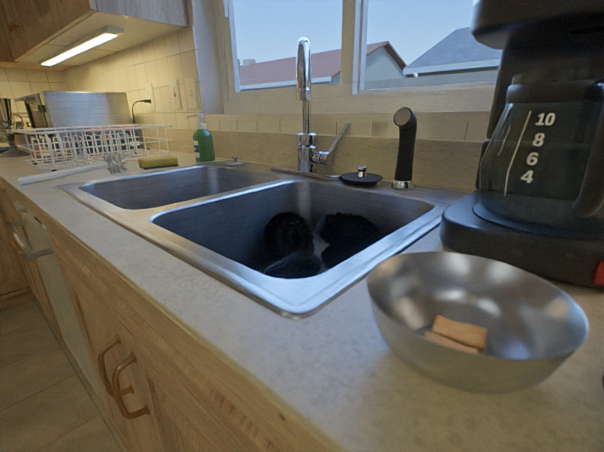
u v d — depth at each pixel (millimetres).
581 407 187
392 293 256
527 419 180
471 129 643
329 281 325
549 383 203
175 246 415
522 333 220
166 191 969
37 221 958
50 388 1353
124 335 579
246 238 720
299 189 800
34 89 2172
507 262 334
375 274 241
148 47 1392
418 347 172
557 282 318
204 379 387
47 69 2160
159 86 1420
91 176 919
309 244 769
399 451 165
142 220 523
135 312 516
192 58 1201
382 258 368
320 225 655
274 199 763
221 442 388
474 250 354
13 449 1109
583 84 281
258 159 1089
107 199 854
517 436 171
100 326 735
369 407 190
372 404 192
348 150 839
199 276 346
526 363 151
